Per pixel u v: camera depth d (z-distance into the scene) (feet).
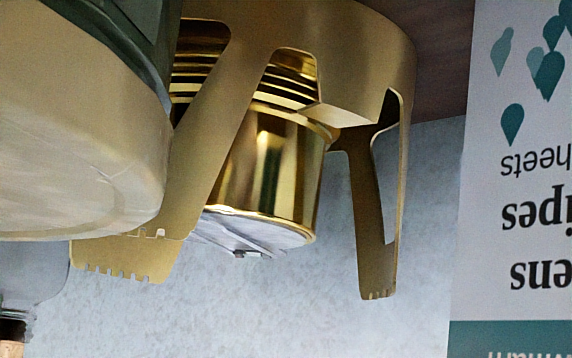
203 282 1.464
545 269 0.606
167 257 1.061
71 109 0.367
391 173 1.220
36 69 0.348
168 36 0.485
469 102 0.705
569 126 0.616
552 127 0.629
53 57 0.357
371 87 0.809
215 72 0.753
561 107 0.626
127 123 0.412
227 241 0.956
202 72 0.824
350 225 1.253
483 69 0.700
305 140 0.863
